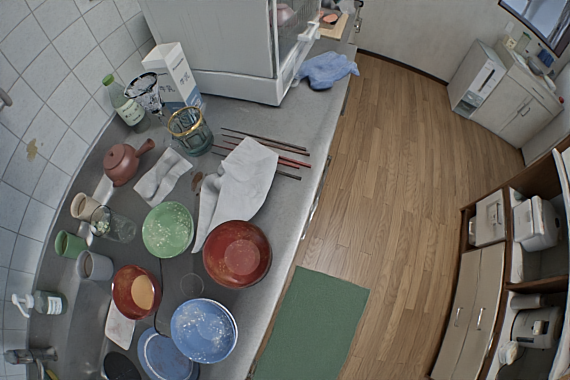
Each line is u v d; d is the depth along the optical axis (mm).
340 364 946
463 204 1269
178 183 486
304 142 514
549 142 945
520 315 492
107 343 479
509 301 562
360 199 1320
